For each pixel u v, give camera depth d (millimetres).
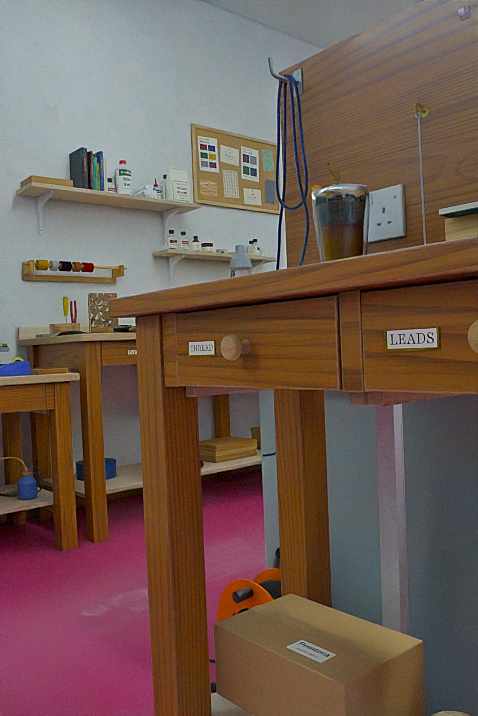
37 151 3256
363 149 1126
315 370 735
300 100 1235
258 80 4254
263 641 970
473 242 544
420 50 1029
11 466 3023
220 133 4020
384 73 1085
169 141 3783
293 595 1148
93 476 2697
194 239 3755
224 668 1027
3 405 2461
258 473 4071
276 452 1209
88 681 1546
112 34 3546
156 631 1009
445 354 607
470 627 1250
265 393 1678
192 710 994
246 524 2901
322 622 1029
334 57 1166
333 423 1504
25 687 1525
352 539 1473
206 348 887
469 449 1240
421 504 1328
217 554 2491
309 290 691
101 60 3499
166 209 3676
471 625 1249
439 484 1294
